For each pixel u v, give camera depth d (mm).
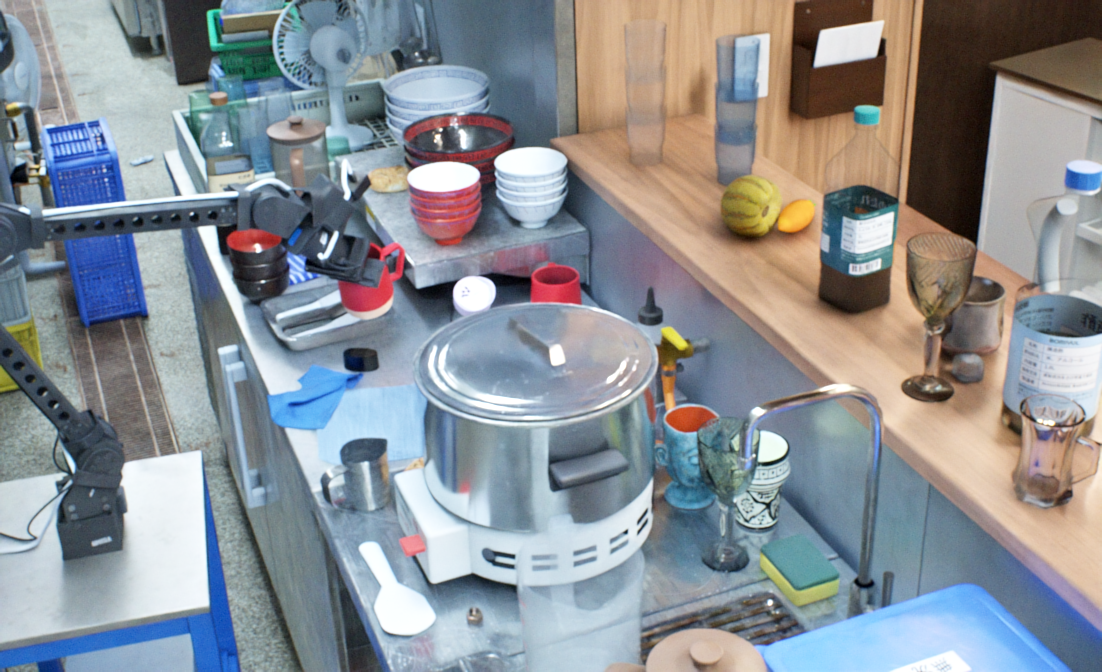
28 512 2267
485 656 1628
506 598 1765
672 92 2569
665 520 1899
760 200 2049
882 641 1422
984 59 4059
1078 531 1436
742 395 2019
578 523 1701
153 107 6015
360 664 2135
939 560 1617
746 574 1791
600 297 2482
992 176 3980
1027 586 1468
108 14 7394
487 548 1730
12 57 4385
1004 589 1508
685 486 1902
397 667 1659
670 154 2417
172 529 2211
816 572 1738
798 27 2603
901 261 2011
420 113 2621
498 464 1660
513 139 2533
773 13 2581
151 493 2302
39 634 1998
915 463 1586
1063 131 3715
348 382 2259
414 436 2106
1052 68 3788
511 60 2673
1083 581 1366
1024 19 4053
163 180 5257
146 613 2030
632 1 2462
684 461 1877
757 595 1727
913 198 4176
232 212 2069
